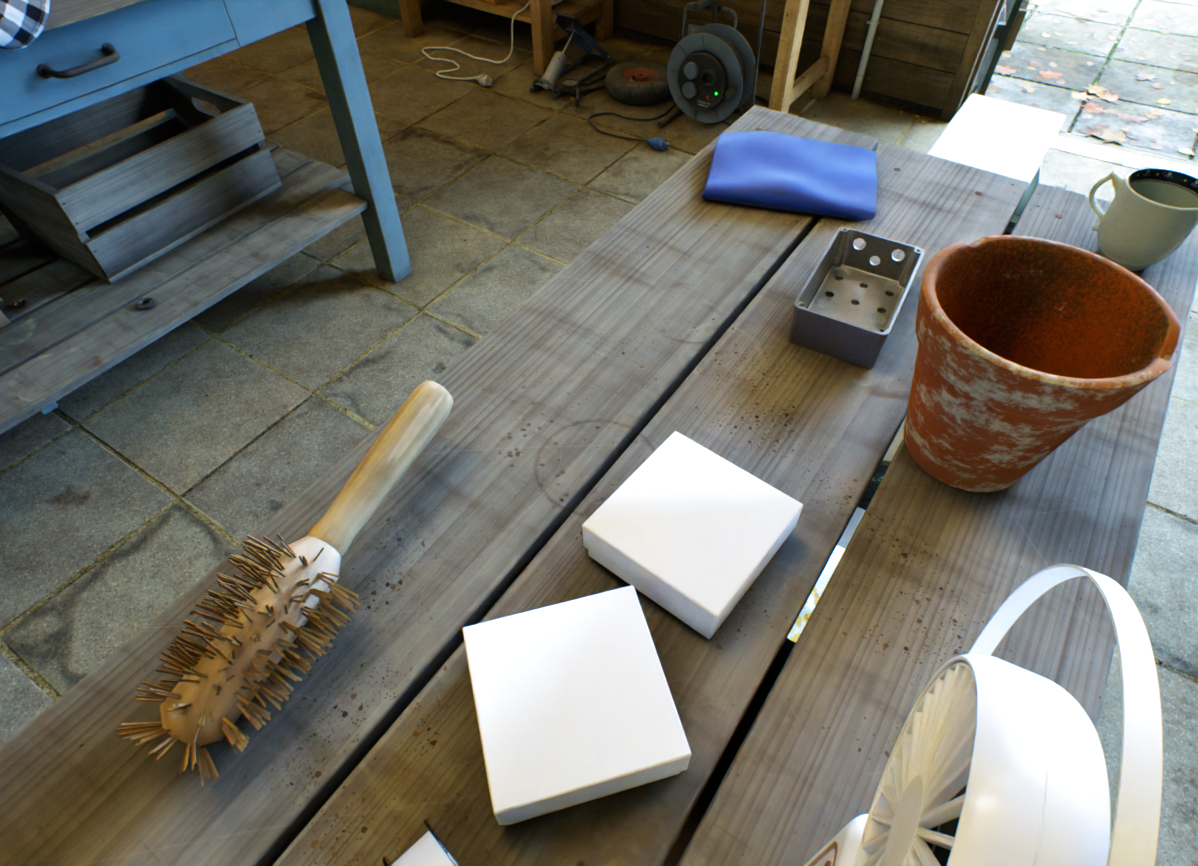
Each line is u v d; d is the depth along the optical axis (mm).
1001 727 156
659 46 2910
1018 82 2677
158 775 348
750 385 521
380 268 1884
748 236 642
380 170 1687
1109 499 454
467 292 1872
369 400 1621
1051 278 435
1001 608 213
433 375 1672
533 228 2061
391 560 426
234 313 1817
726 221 658
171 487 1461
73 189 1376
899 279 594
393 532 439
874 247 587
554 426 495
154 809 338
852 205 655
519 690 341
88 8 1056
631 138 2385
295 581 362
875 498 455
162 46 1203
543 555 428
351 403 1615
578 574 420
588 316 570
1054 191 691
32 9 990
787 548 431
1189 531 1390
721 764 457
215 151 1580
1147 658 131
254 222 1654
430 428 432
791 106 2560
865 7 2405
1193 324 1786
